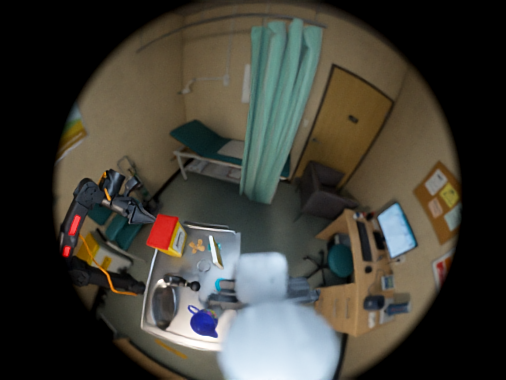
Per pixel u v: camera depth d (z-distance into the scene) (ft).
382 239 2.735
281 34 1.002
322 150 5.527
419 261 1.199
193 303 1.208
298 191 7.407
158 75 2.629
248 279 0.311
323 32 1.569
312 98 3.915
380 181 3.683
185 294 1.266
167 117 4.428
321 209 4.658
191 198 5.909
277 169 3.536
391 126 2.878
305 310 0.179
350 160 5.351
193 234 1.930
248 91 4.198
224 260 1.745
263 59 1.875
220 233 2.039
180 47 2.462
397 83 1.642
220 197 6.245
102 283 0.425
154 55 1.782
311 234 5.517
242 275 0.311
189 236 1.890
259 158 3.394
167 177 5.998
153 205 4.751
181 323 0.951
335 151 5.321
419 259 1.223
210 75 3.841
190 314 1.085
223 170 6.438
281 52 1.329
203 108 5.214
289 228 5.608
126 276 0.833
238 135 6.134
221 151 5.138
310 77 1.567
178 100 4.538
